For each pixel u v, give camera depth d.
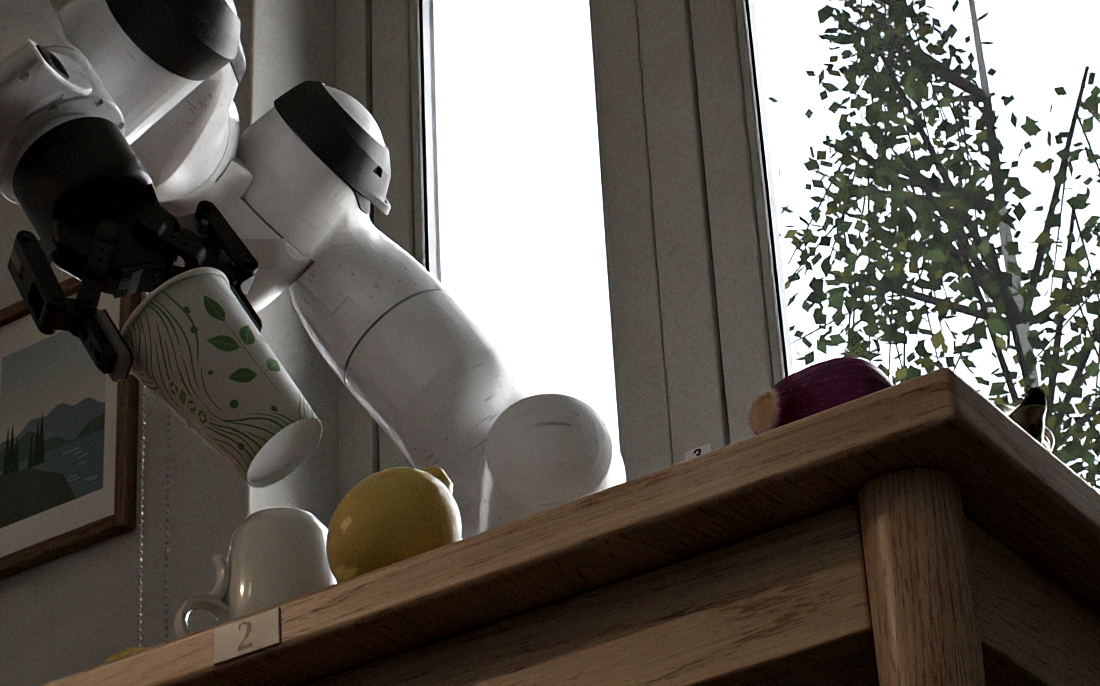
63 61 1.599
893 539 1.211
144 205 1.597
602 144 2.928
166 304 1.507
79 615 2.811
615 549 1.272
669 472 1.259
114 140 1.590
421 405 2.072
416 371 2.077
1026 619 1.293
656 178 2.854
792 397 1.296
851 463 1.218
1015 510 1.275
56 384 2.970
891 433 1.204
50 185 1.565
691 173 2.831
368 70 3.170
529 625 1.315
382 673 1.350
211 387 1.490
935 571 1.200
